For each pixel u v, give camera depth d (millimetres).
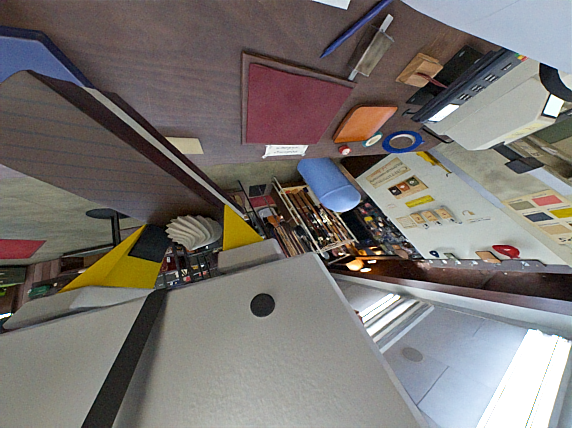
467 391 864
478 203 1138
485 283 1503
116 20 150
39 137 51
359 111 370
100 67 176
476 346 1091
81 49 160
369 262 3250
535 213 666
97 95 57
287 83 248
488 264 1202
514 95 349
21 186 1011
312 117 335
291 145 423
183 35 172
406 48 260
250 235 68
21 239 1623
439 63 309
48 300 54
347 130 429
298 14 183
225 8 162
